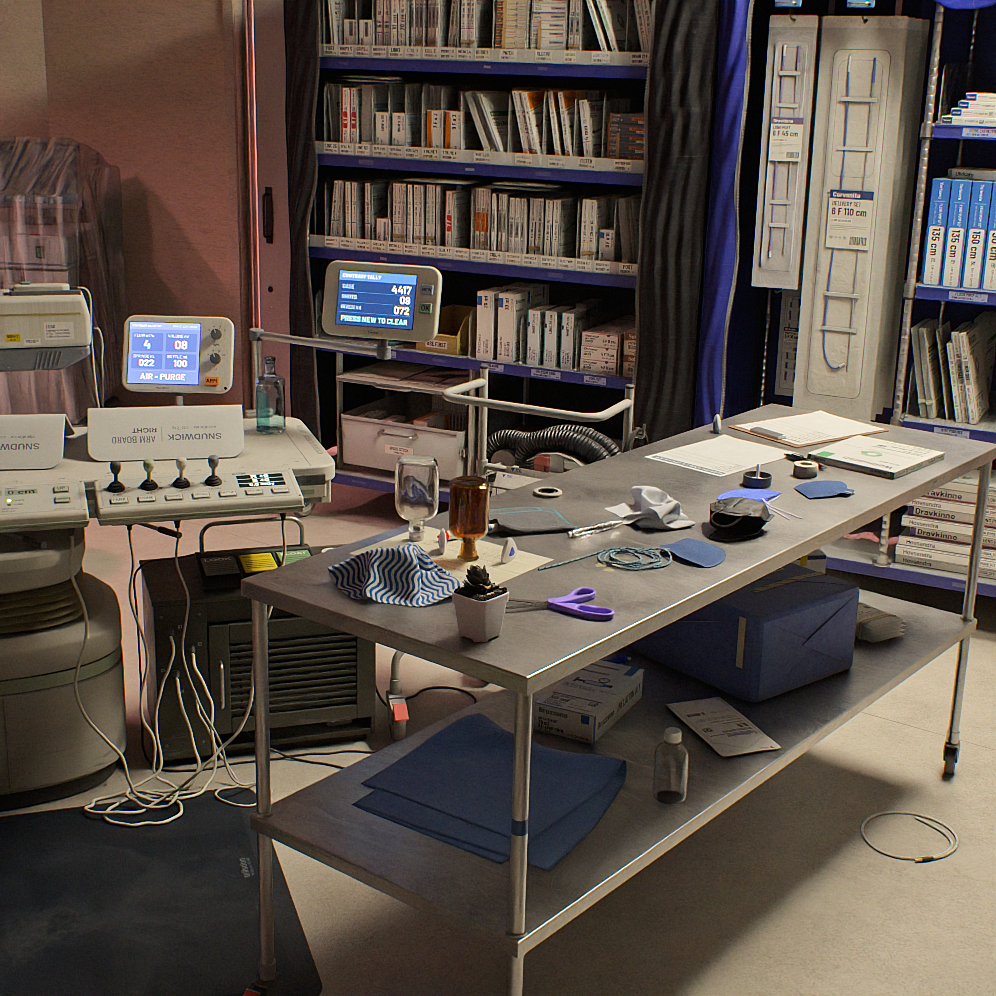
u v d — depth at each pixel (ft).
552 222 16.317
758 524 9.329
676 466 10.657
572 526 9.143
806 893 10.523
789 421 12.001
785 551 8.899
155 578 12.186
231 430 11.651
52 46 21.804
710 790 9.015
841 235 15.051
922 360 14.987
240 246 21.175
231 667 12.494
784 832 11.343
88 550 17.205
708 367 15.652
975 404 14.860
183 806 11.413
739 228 16.280
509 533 9.076
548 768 9.188
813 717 10.053
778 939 9.965
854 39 14.553
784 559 8.912
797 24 14.763
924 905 10.415
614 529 9.206
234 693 12.123
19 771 11.266
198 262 21.578
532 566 8.498
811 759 12.537
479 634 7.372
